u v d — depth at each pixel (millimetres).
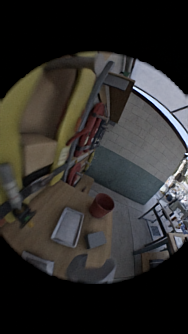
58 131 204
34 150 138
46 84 125
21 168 122
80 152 658
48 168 269
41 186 203
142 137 1585
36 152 147
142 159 1776
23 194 140
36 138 164
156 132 1445
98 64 68
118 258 675
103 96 541
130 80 285
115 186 2239
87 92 184
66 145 260
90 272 54
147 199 2175
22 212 121
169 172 1690
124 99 553
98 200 529
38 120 193
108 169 2085
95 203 412
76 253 217
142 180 1980
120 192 2283
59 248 208
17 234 154
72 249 227
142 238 1094
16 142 88
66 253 201
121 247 862
